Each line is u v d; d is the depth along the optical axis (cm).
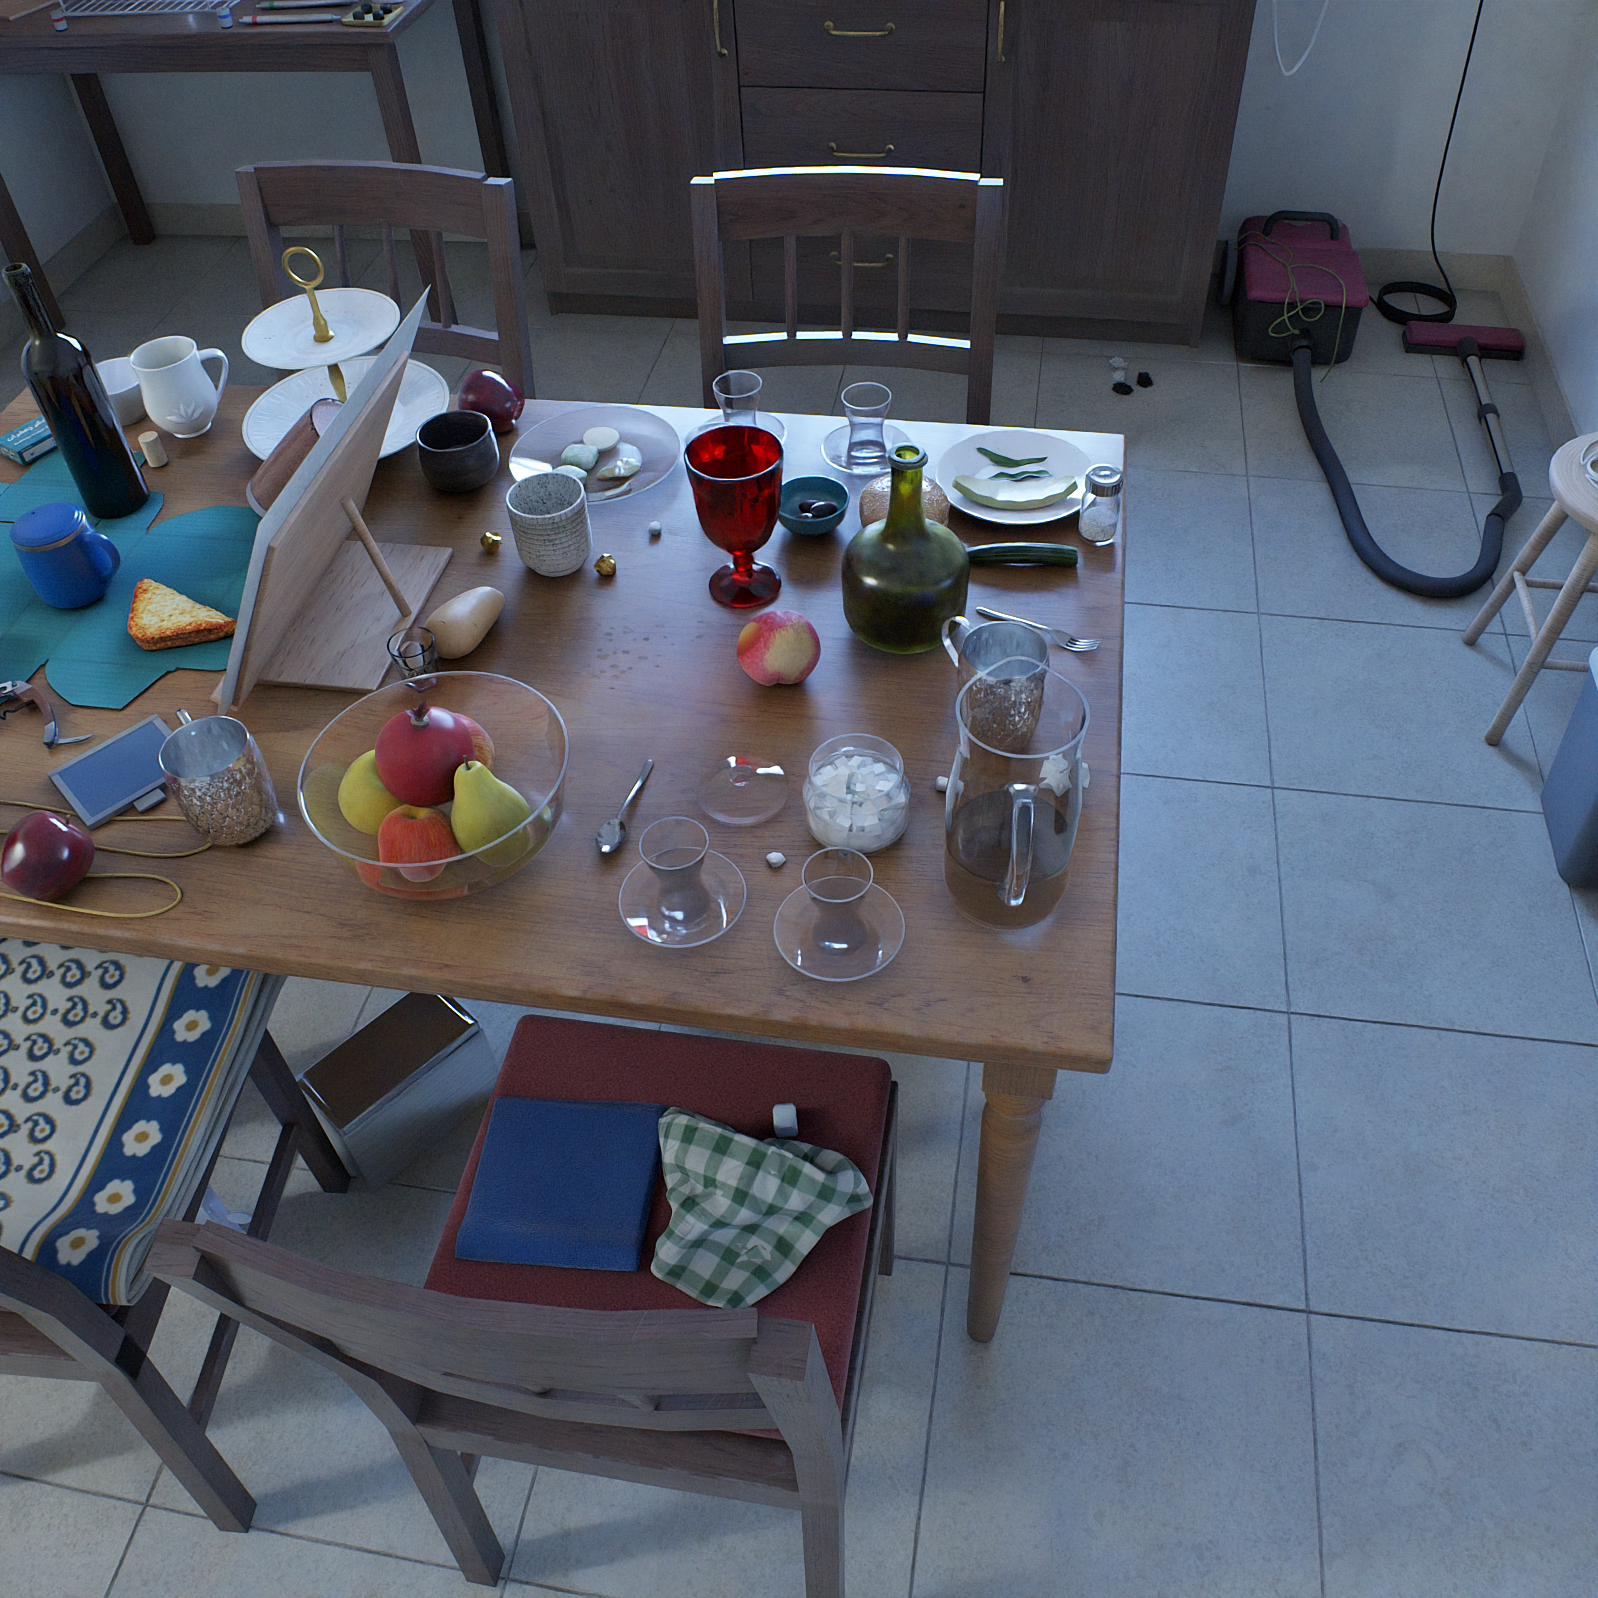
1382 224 336.1
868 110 297.8
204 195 383.2
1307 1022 201.1
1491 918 212.2
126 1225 133.4
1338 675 250.0
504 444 175.5
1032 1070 122.3
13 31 297.6
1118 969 208.8
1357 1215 180.7
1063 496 159.9
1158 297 317.9
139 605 152.3
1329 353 312.9
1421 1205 181.2
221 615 151.2
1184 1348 170.1
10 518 169.1
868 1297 134.2
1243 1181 184.8
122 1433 167.4
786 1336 82.7
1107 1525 156.7
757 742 137.9
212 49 295.5
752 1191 128.4
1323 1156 186.7
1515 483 278.9
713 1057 147.3
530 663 147.1
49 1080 147.0
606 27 294.0
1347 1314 171.9
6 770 139.5
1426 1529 154.6
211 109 364.2
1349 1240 178.5
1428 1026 199.7
